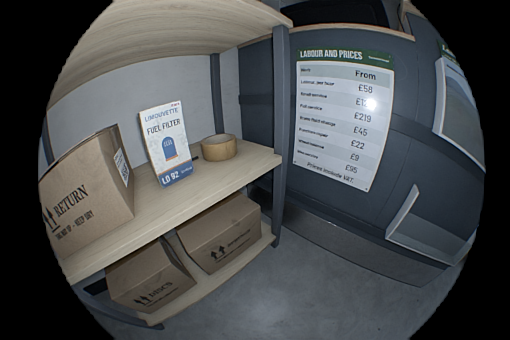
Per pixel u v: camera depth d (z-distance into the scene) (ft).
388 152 0.920
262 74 1.514
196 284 1.173
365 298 0.996
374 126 0.921
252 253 1.636
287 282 1.536
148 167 1.137
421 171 0.684
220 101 1.657
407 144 0.747
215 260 1.284
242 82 1.784
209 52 1.214
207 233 1.194
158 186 0.863
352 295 1.126
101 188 0.379
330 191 1.546
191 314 0.981
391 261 1.069
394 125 0.777
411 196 0.747
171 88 1.206
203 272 1.338
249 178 1.013
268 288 1.470
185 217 0.693
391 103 0.718
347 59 0.805
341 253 1.717
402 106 0.665
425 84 0.383
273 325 0.960
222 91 1.733
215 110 1.682
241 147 1.448
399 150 0.828
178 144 0.852
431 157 0.565
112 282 0.418
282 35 0.717
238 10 0.454
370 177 1.109
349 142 1.157
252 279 1.601
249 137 2.161
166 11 0.255
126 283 0.505
